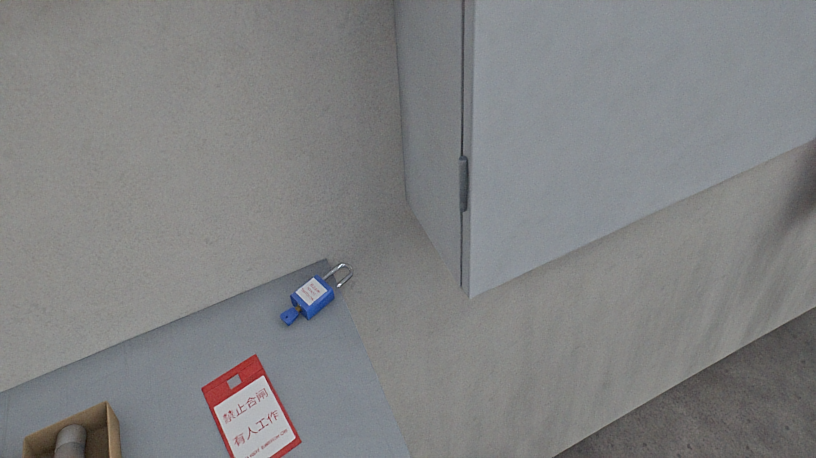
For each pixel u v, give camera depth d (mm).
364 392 696
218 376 720
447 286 1009
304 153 744
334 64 700
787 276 1658
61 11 553
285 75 680
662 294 1384
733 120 791
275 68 670
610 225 787
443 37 589
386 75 741
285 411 682
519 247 721
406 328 1015
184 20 602
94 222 667
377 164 806
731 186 1273
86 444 667
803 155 1344
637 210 798
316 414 680
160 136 650
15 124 583
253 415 680
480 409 1271
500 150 621
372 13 690
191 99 645
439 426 1229
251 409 685
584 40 596
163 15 591
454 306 1046
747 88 768
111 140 630
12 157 597
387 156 806
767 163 1291
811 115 875
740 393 1679
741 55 727
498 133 607
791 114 849
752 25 707
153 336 765
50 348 723
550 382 1354
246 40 639
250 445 656
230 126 681
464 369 1164
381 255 898
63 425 653
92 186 645
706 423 1621
